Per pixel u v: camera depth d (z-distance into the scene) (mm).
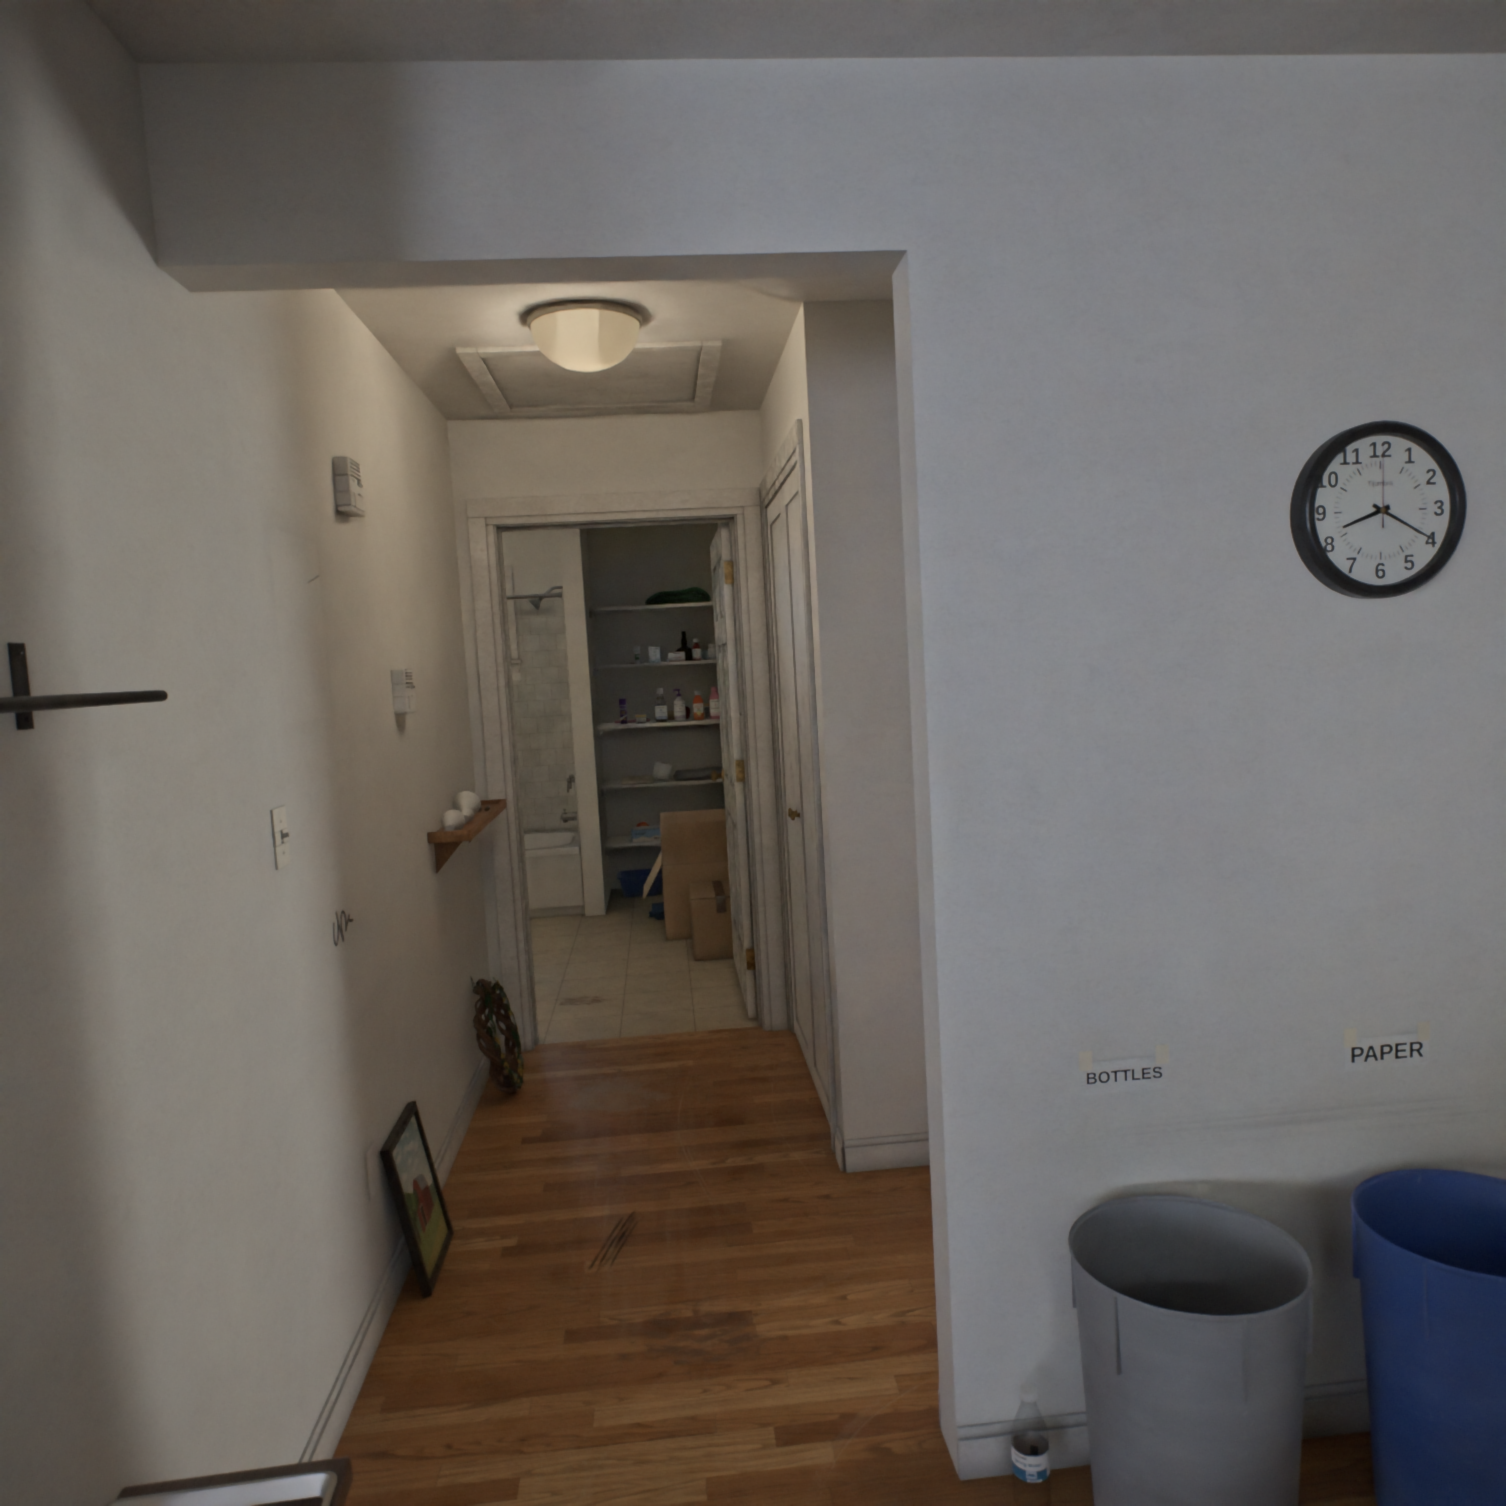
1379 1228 1966
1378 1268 1792
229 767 1887
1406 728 1976
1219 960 1980
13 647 1268
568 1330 2521
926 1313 2512
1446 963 2020
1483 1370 1675
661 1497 2000
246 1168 1854
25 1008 1256
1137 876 1953
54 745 1349
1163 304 1875
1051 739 1919
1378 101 1880
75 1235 1329
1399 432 1887
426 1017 3236
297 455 2360
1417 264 1909
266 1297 1905
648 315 3059
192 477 1808
